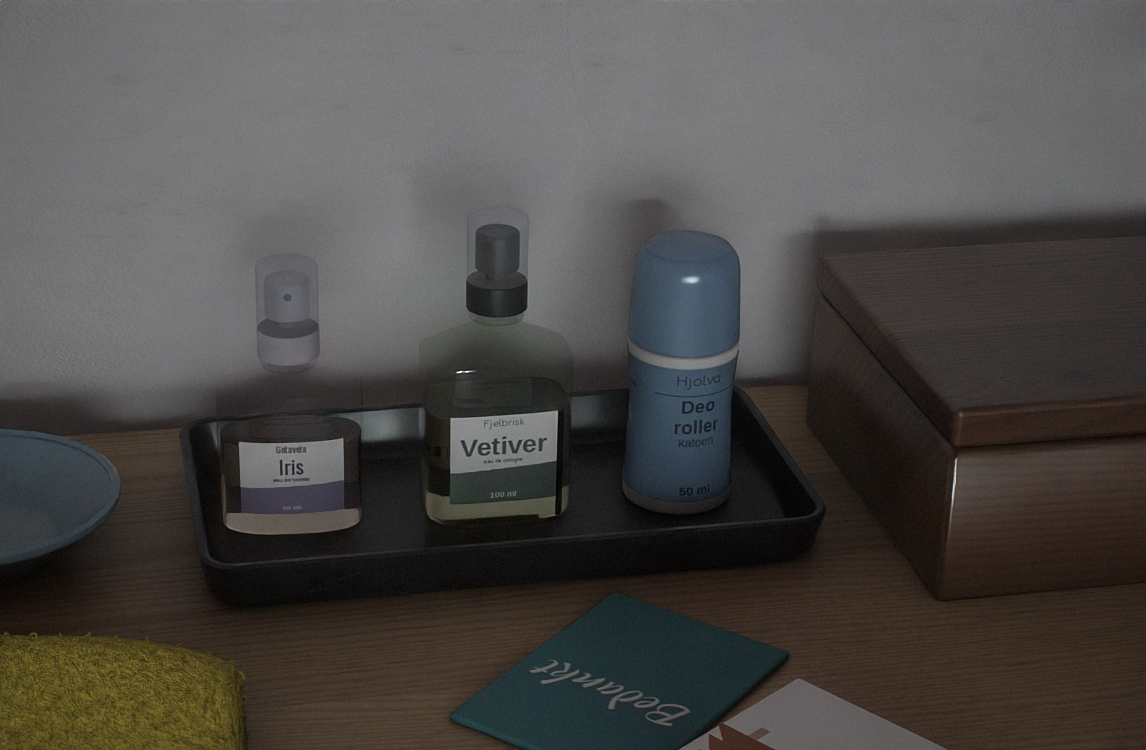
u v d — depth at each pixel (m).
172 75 0.946
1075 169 1.052
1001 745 0.773
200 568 0.872
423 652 0.820
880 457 0.910
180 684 0.734
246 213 0.976
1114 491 0.857
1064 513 0.857
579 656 0.814
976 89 1.025
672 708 0.784
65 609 0.842
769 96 1.006
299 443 0.869
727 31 0.989
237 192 0.972
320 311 1.001
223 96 0.954
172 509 0.916
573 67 0.981
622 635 0.828
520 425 0.881
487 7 0.962
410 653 0.819
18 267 0.964
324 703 0.788
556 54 0.977
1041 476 0.848
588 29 0.976
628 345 0.902
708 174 1.014
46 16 0.925
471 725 0.774
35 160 0.948
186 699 0.730
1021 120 1.036
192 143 0.959
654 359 0.887
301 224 0.983
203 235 0.976
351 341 1.010
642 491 0.912
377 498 0.920
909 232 1.047
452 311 1.015
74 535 0.842
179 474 0.944
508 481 0.890
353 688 0.797
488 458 0.884
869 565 0.886
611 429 0.977
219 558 0.866
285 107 0.961
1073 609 0.859
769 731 0.700
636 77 0.989
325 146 0.972
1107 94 1.040
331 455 0.874
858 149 1.025
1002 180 1.046
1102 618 0.853
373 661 0.814
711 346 0.883
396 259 0.999
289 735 0.769
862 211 1.038
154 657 0.740
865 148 1.025
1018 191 1.050
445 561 0.847
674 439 0.898
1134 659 0.826
